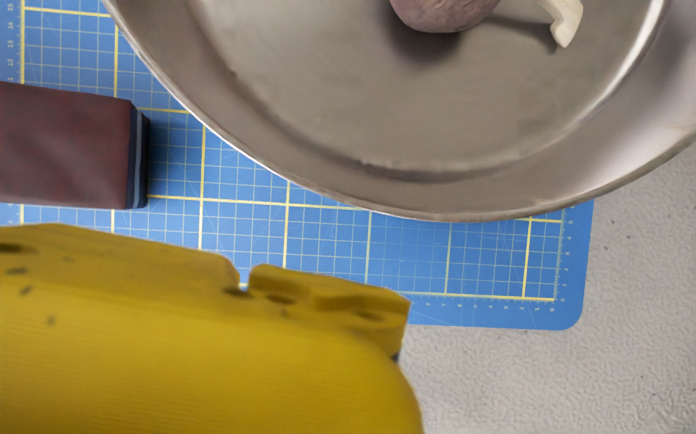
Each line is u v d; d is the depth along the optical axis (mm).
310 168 160
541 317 222
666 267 227
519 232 217
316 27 195
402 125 202
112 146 161
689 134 152
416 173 201
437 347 222
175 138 202
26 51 194
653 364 231
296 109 198
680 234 226
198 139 203
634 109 184
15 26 193
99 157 159
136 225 204
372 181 177
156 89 199
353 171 185
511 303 220
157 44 147
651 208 224
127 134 162
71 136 155
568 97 206
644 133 168
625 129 178
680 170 223
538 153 201
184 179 204
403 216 147
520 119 205
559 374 228
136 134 173
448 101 202
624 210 223
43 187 153
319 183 146
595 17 204
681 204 225
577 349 227
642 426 233
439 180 196
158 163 202
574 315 223
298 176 144
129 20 139
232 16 192
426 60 200
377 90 199
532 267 219
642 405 232
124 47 197
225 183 205
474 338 223
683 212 225
